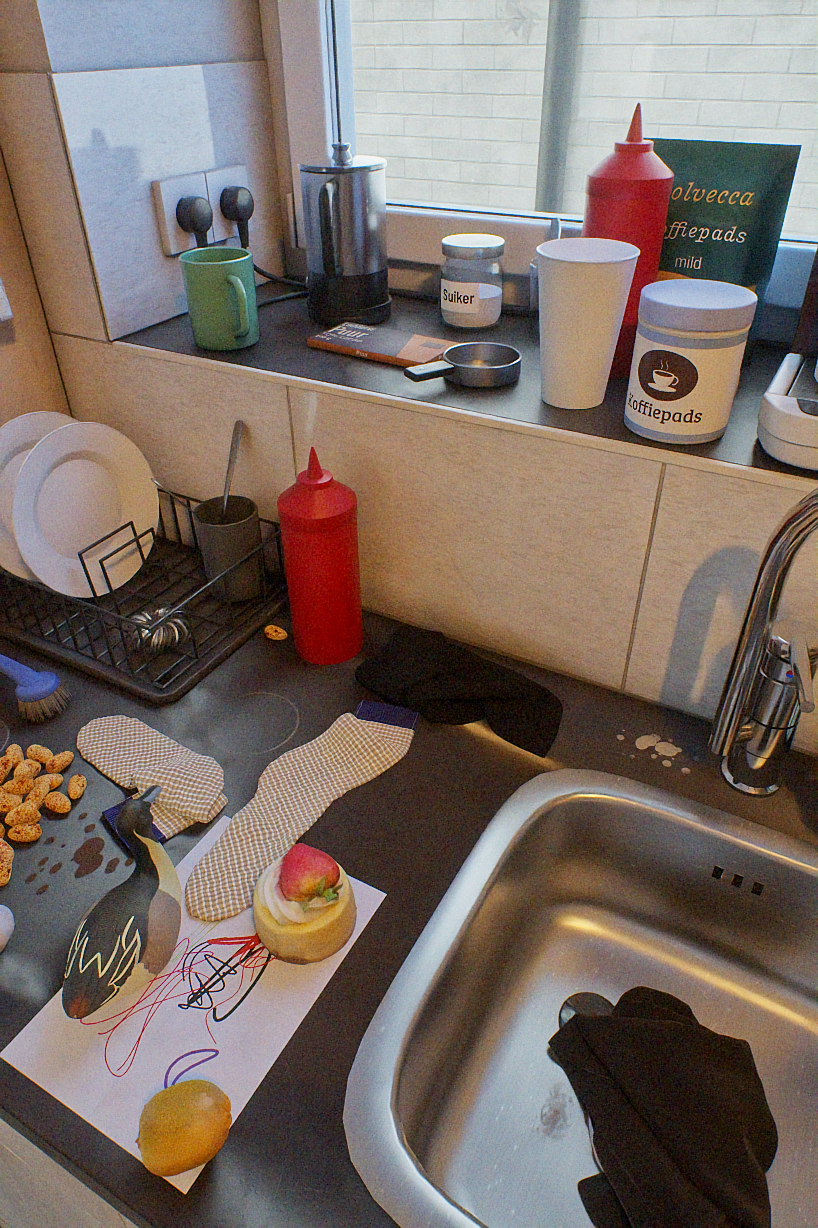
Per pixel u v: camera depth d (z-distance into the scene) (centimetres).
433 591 91.2
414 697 80.2
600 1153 64.9
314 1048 56.0
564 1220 61.9
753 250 78.5
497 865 67.8
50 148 85.3
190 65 94.6
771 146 76.3
